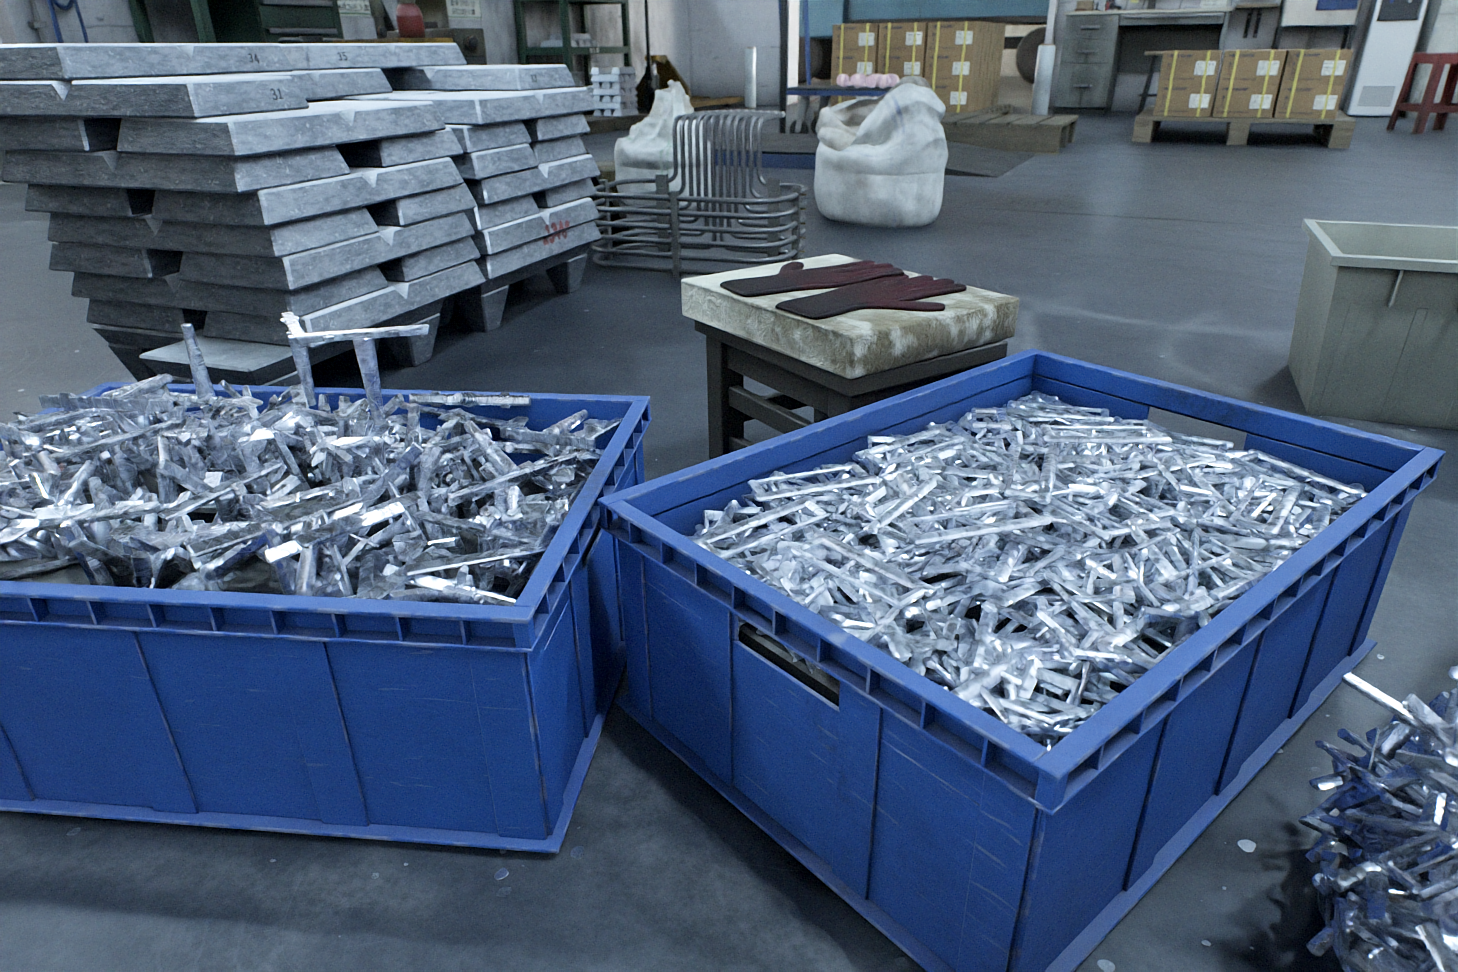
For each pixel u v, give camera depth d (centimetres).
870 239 278.9
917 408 94.1
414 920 62.3
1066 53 738.7
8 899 64.2
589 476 83.8
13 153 137.9
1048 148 492.0
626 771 75.0
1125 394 98.6
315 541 63.5
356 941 60.9
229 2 458.8
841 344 92.8
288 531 65.1
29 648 64.4
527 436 86.3
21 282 238.3
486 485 73.5
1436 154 467.2
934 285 107.5
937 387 95.3
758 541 70.4
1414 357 135.8
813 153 435.1
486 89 196.3
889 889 59.9
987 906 52.6
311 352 143.3
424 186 158.6
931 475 81.5
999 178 401.7
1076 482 76.7
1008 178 401.4
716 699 69.2
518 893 64.2
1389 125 594.7
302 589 64.1
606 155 504.8
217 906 63.5
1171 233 282.5
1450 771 46.4
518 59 706.1
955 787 52.1
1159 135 577.7
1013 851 49.6
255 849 68.0
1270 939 60.3
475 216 177.0
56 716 67.0
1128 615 63.8
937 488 76.1
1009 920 51.5
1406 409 139.4
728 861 66.6
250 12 455.6
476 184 176.1
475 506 81.8
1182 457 81.7
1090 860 55.7
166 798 69.2
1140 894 62.2
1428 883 55.9
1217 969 58.4
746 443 118.5
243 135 124.3
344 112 142.5
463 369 169.6
